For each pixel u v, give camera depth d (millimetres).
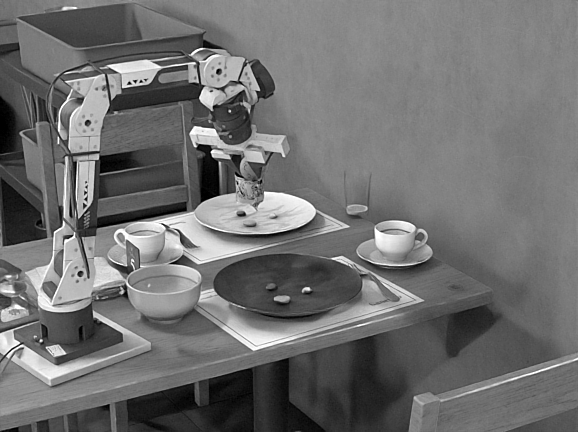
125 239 2551
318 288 2411
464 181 2670
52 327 2146
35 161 3688
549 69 2370
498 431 1901
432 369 2902
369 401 3177
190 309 2289
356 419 3251
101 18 3777
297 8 3146
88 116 2059
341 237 2706
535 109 2427
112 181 3417
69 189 2145
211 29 3583
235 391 3619
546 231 2462
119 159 3967
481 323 2704
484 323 2695
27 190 3671
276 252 2627
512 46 2453
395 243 2534
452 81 2644
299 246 2658
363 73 2938
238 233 2656
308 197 2945
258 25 3338
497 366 2680
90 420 3455
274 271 2470
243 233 2654
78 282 2141
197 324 2301
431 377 2911
